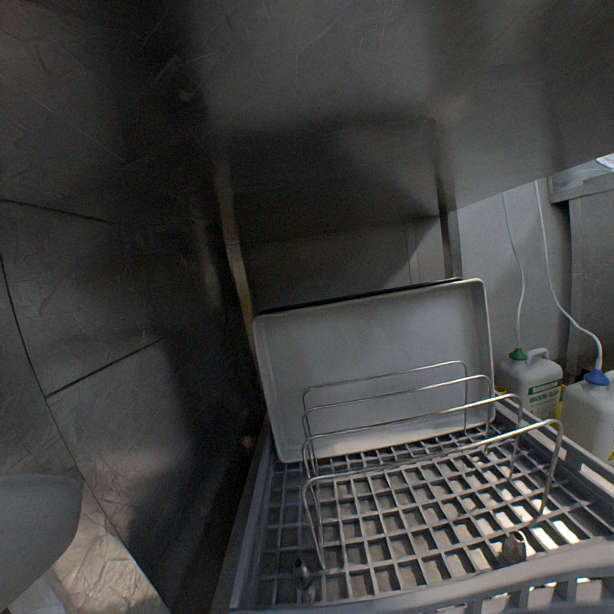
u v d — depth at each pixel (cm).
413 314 48.3
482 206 70.4
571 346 70.2
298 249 73.5
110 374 22.6
